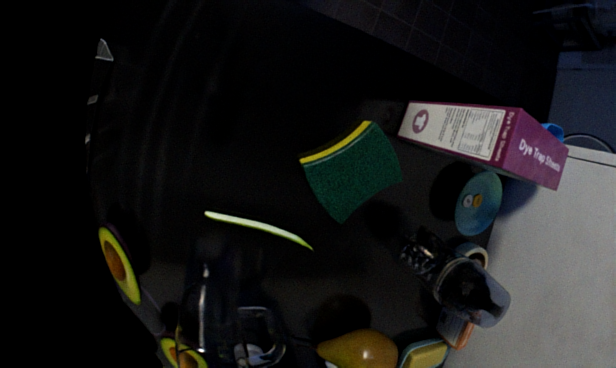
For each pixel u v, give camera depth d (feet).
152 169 0.396
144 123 0.367
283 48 0.623
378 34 3.736
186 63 0.440
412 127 0.856
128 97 0.310
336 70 0.742
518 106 6.395
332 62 0.729
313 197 0.752
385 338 0.850
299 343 0.739
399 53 0.875
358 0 3.410
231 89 0.546
